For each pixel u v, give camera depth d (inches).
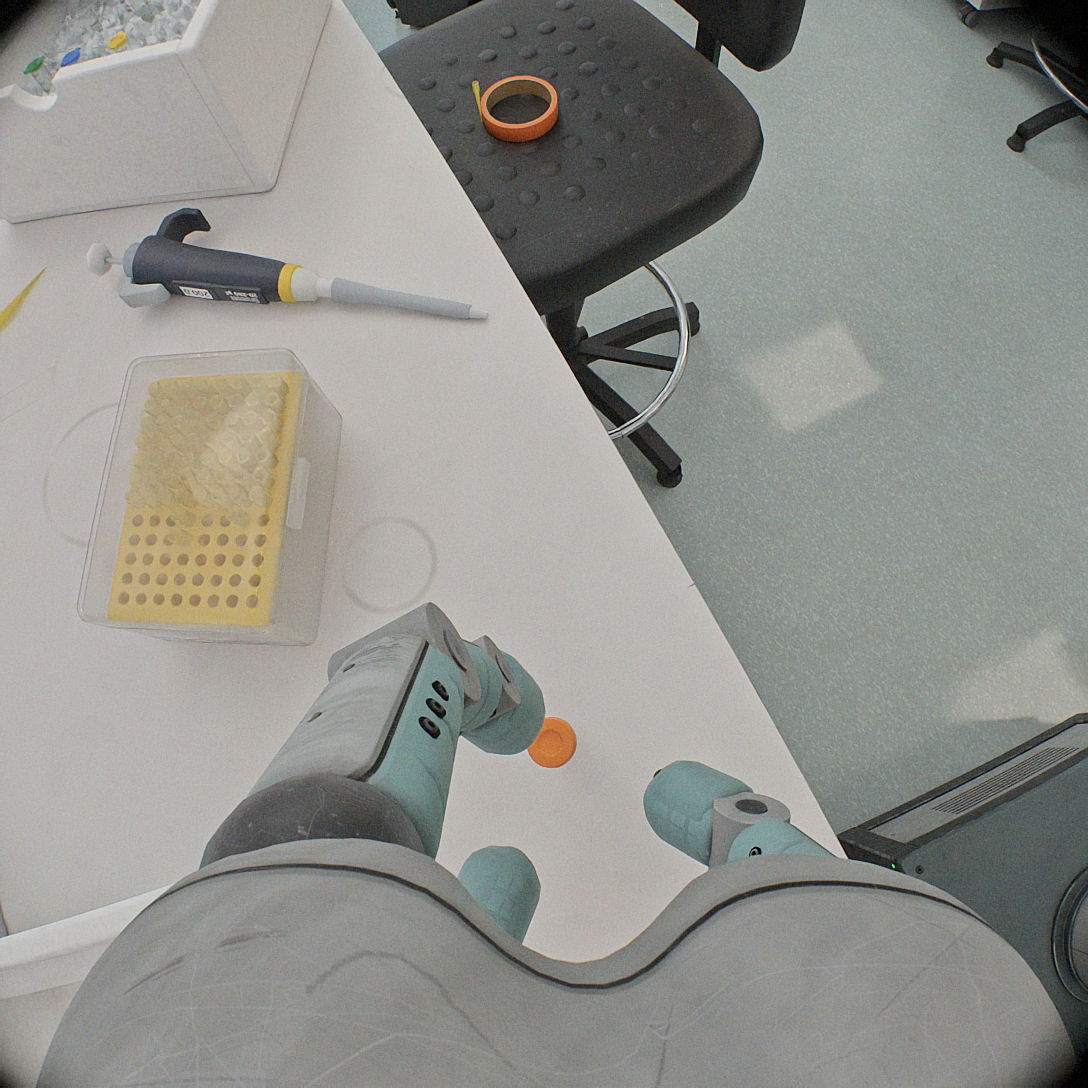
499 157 27.11
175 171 14.50
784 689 45.11
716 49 29.03
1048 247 52.31
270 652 12.33
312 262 14.62
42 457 13.99
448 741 3.57
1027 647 44.16
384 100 15.82
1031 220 53.16
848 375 50.70
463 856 11.10
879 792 42.76
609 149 26.78
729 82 27.07
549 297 26.20
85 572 13.14
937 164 55.43
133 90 12.18
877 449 48.93
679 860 10.78
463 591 12.31
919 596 45.85
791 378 51.04
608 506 12.48
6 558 13.42
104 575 13.08
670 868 10.76
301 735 3.08
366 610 12.38
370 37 65.96
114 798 11.86
